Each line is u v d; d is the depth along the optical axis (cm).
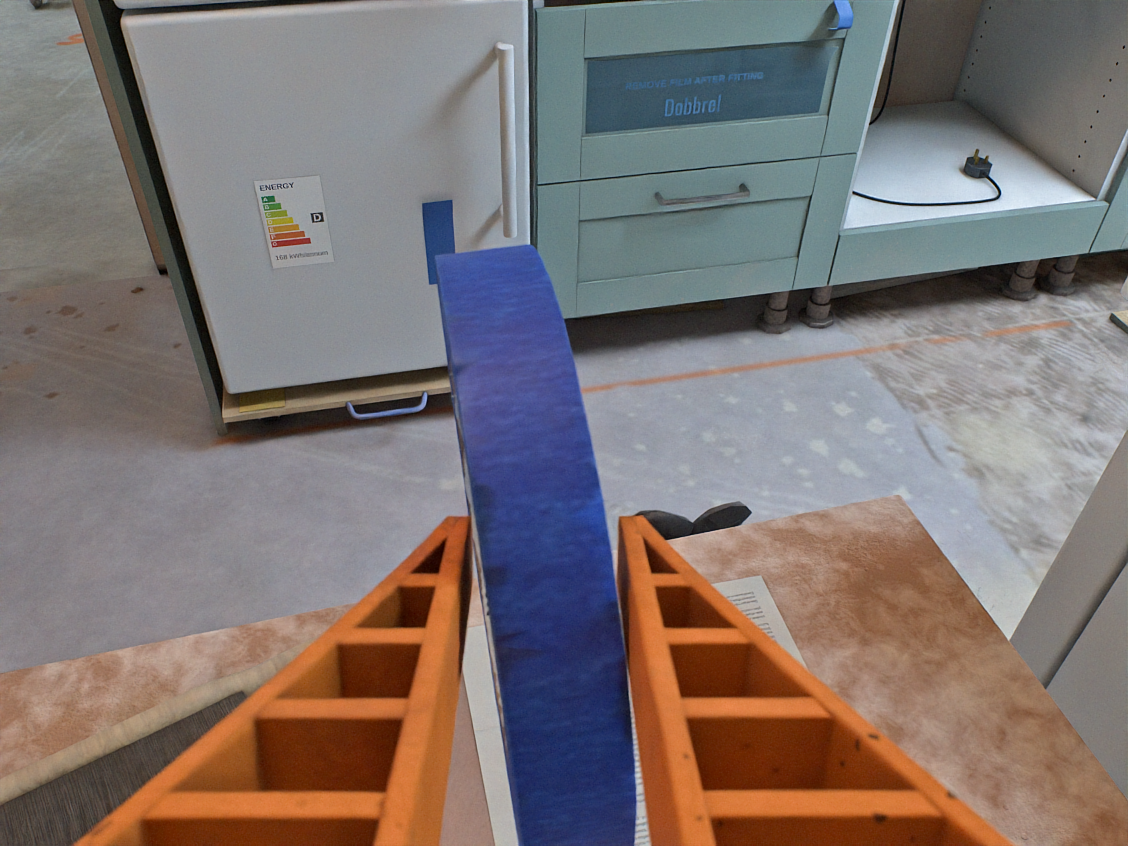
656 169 164.9
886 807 8.9
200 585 152.6
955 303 214.2
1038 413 186.2
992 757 54.9
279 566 155.7
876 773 9.7
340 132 138.9
